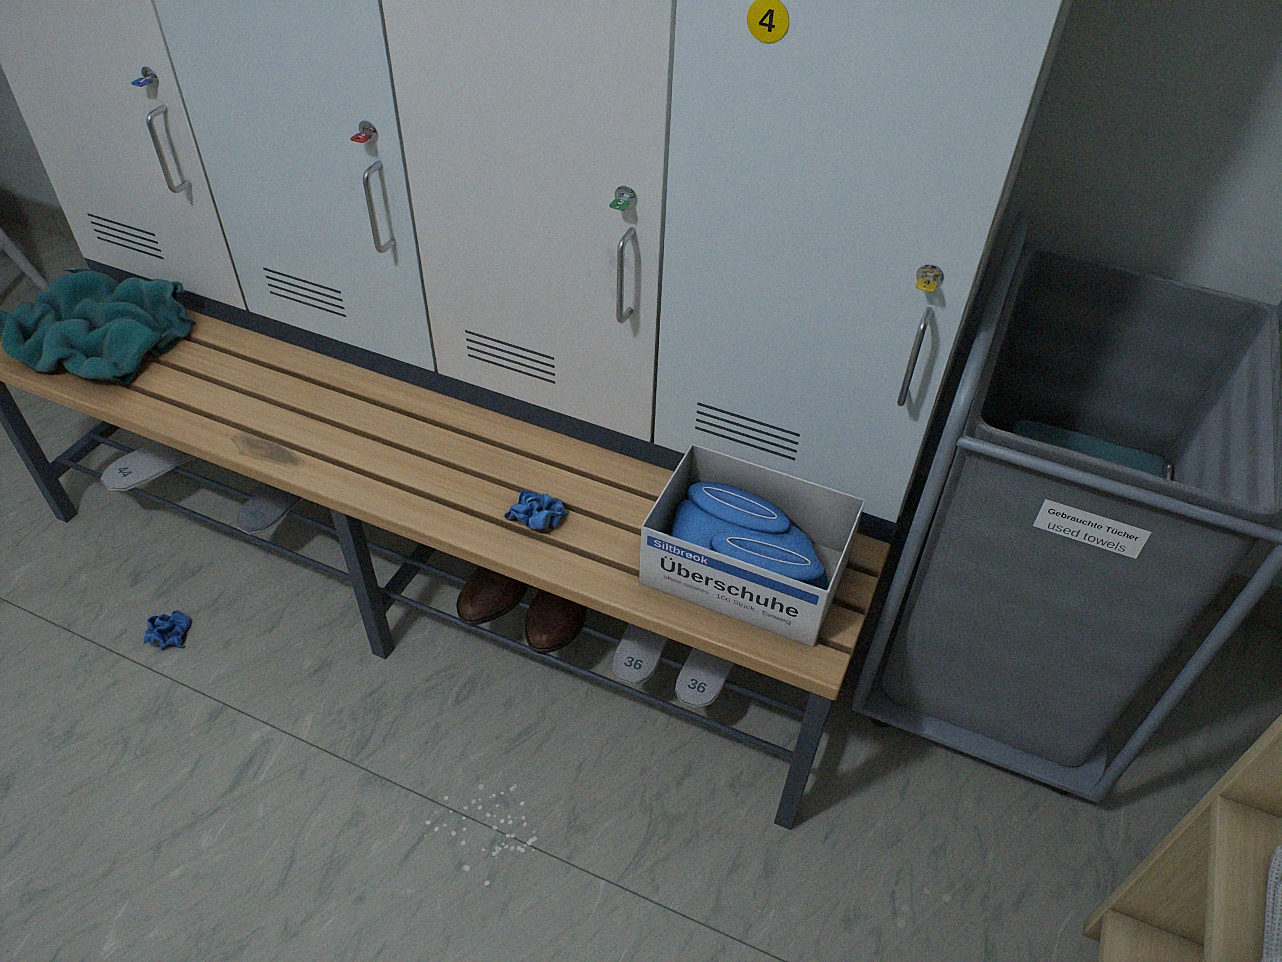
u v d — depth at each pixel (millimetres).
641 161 1223
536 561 1406
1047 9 929
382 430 1586
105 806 1571
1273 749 1069
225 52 1381
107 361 1600
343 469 1521
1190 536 1179
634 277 1348
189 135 1522
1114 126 1436
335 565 1936
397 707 1719
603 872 1528
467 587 1694
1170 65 1353
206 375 1669
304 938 1441
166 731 1669
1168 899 1332
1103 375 1587
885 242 1160
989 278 1676
